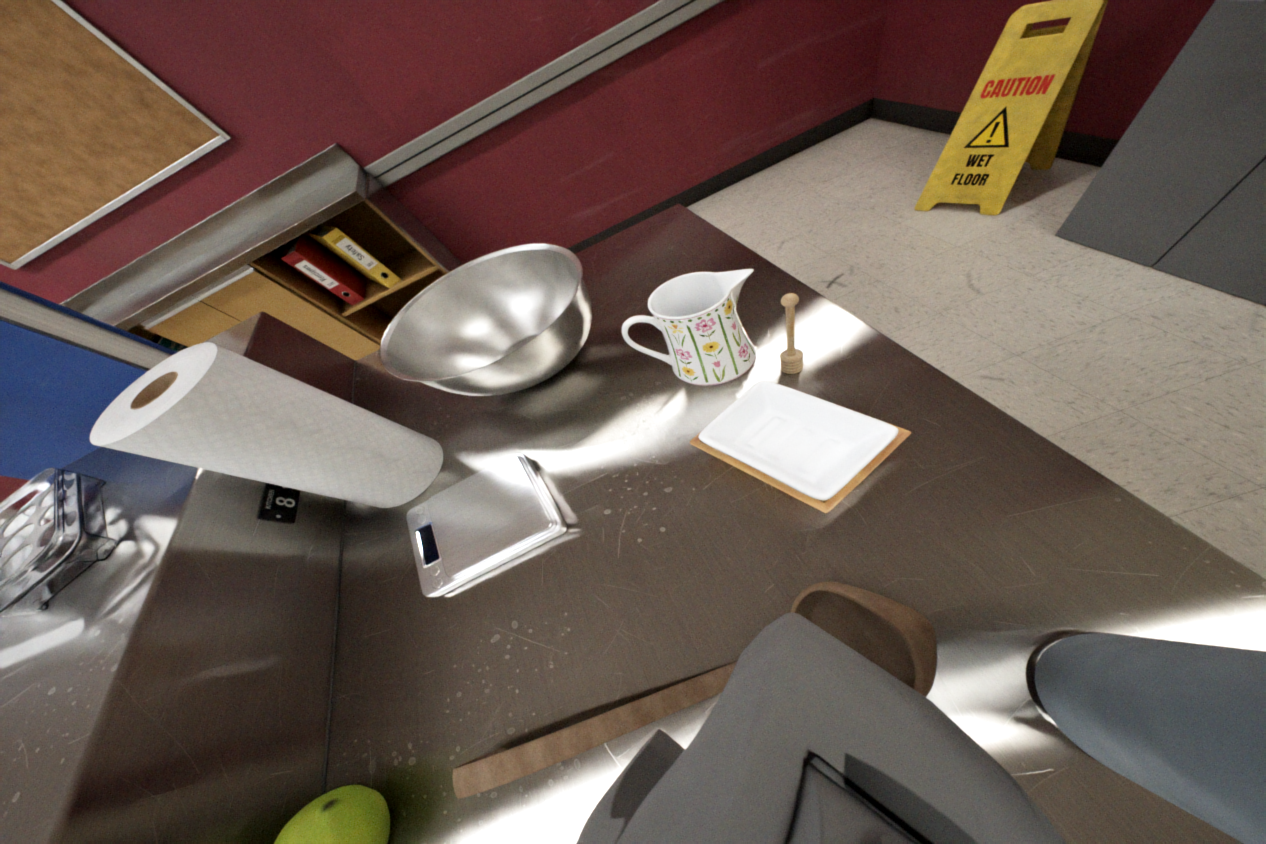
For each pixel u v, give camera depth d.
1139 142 1.054
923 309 1.388
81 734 0.246
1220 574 0.217
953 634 0.241
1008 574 0.247
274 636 0.352
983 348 1.239
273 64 1.398
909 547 0.272
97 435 0.297
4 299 0.386
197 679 0.295
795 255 1.758
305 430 0.348
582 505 0.381
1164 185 1.063
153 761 0.255
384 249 2.010
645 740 0.264
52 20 1.194
